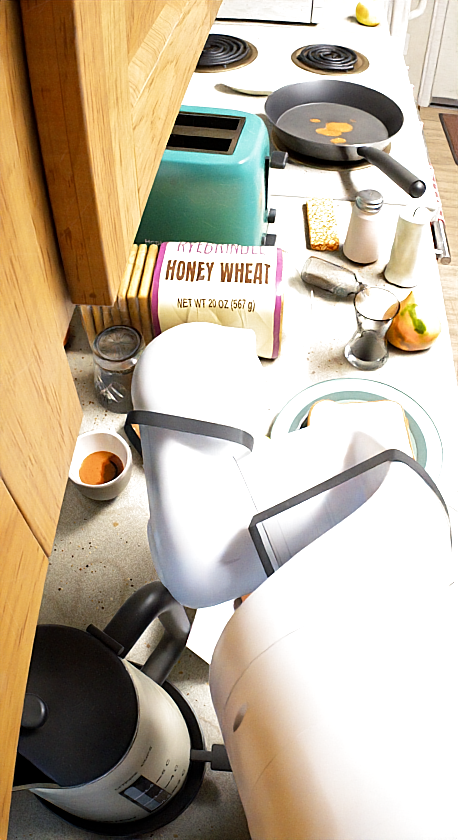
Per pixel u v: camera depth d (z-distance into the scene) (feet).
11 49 0.588
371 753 0.431
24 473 0.566
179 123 3.035
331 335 2.982
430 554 0.855
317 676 0.543
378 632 0.595
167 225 2.947
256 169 2.836
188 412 1.139
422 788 0.383
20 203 0.524
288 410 2.622
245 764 0.517
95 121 0.713
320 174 3.829
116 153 0.824
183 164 2.735
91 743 1.145
